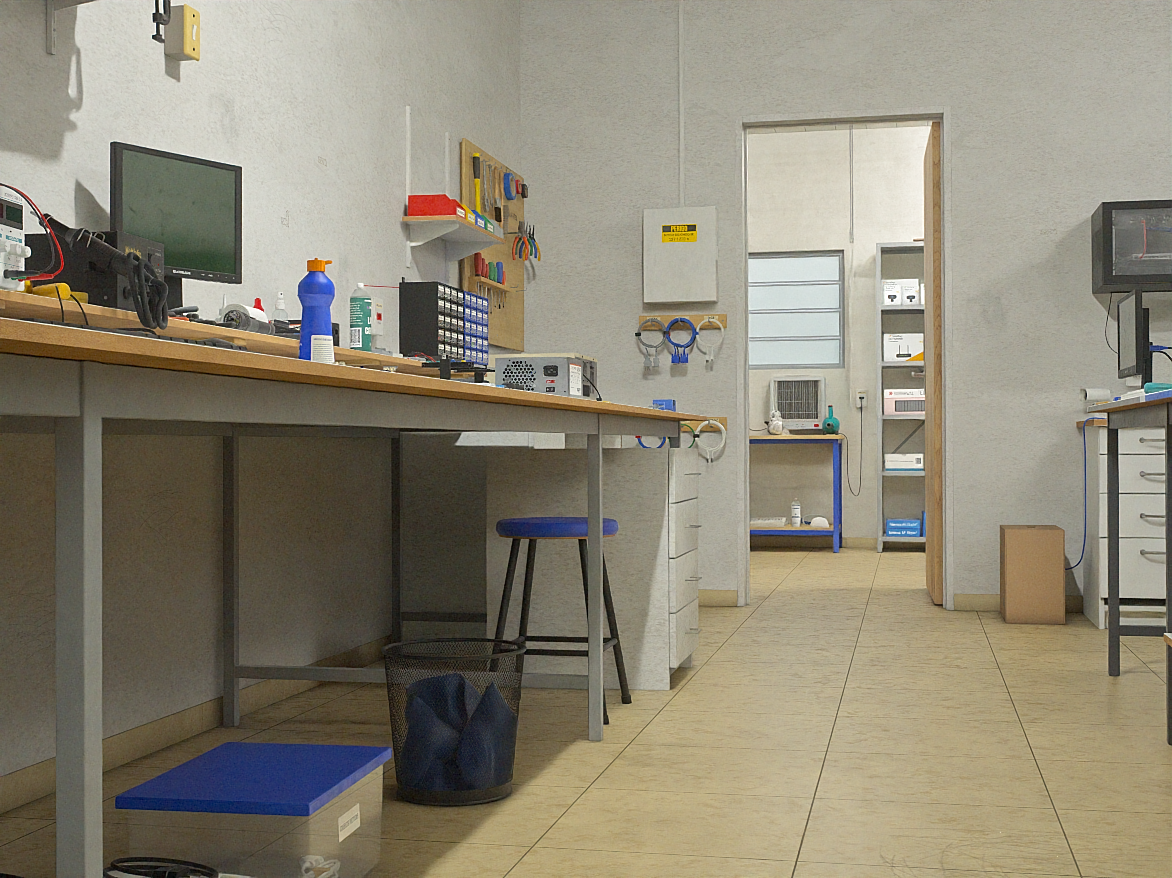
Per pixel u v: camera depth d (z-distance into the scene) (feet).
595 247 21.354
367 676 11.768
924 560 29.015
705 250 20.704
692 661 15.567
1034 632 17.839
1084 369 19.923
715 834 8.635
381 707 12.886
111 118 10.512
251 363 4.765
